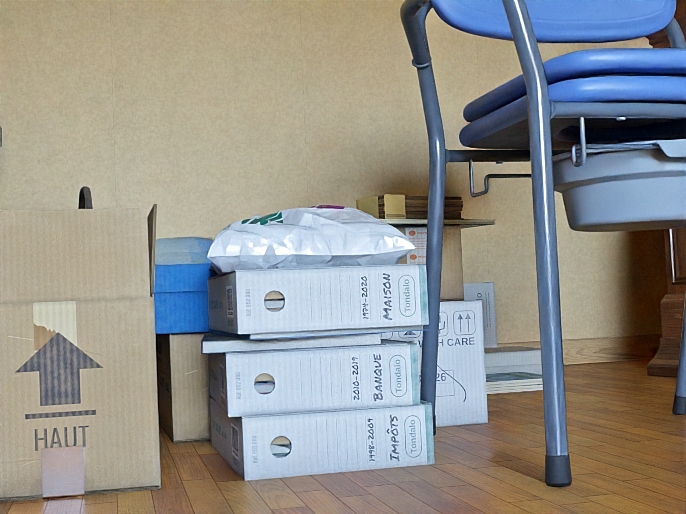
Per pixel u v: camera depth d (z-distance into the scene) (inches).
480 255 115.75
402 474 49.14
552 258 44.71
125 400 47.60
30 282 46.93
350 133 113.08
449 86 116.11
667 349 96.07
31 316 46.78
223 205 109.35
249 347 51.20
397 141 114.28
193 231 108.45
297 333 50.78
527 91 45.43
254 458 49.53
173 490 47.50
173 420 63.68
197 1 110.02
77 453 46.90
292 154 111.43
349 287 51.09
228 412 49.91
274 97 111.34
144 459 47.65
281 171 111.03
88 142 106.48
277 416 49.96
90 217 47.98
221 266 51.88
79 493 46.81
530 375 91.04
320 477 49.33
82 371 47.21
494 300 111.43
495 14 61.82
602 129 58.85
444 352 66.68
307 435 50.27
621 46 121.47
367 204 69.64
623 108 46.19
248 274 49.92
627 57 45.39
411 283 51.87
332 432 50.60
